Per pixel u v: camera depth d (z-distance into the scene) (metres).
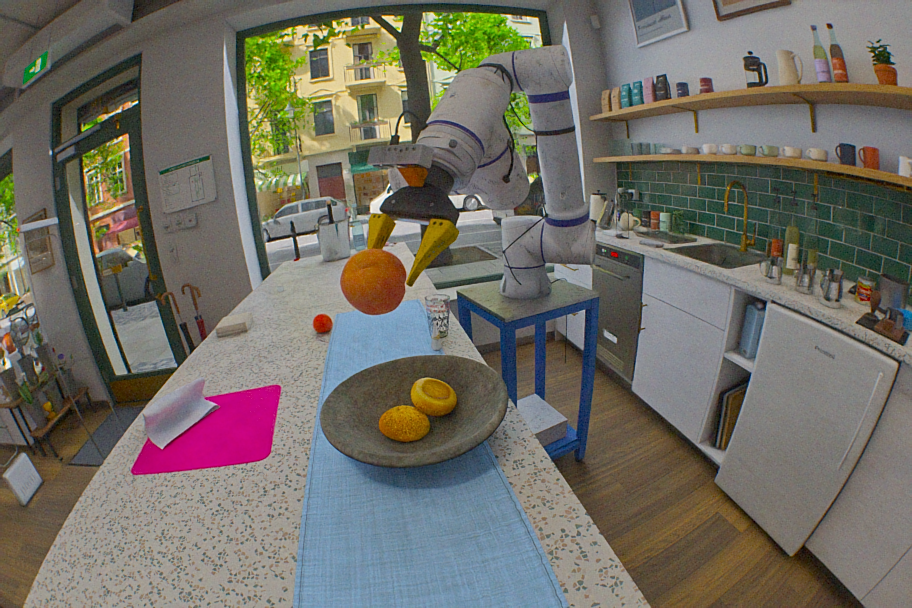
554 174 1.060
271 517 0.386
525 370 2.479
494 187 0.607
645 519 1.185
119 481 0.402
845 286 0.858
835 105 0.737
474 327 2.717
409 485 0.440
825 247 1.010
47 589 0.151
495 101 0.492
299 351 0.880
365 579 0.305
